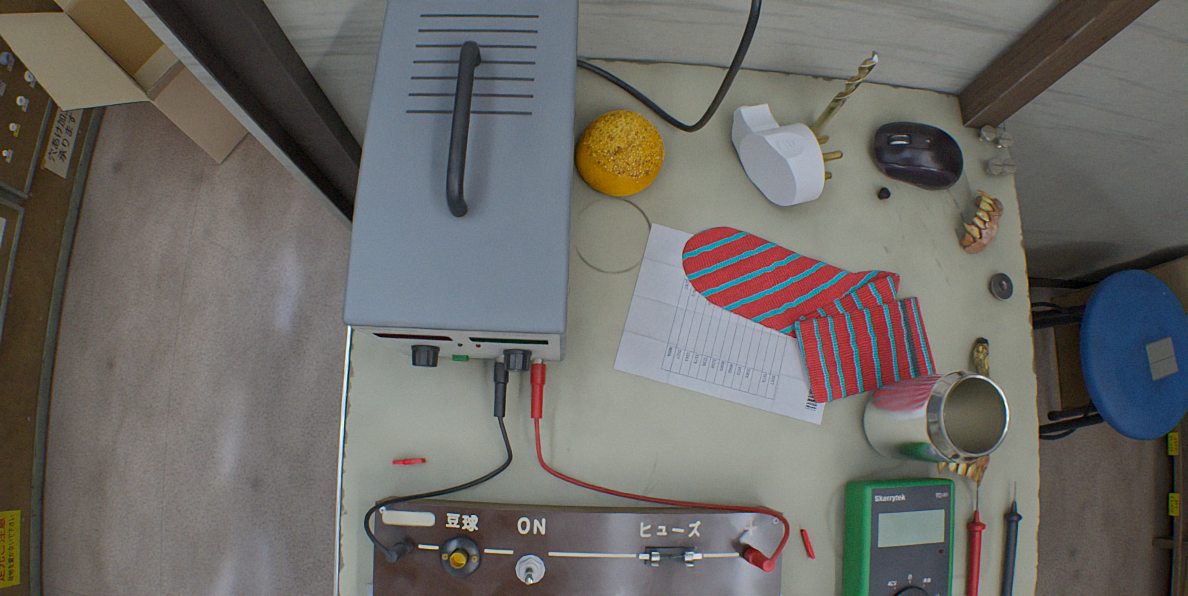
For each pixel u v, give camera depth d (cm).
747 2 48.7
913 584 44.7
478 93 39.1
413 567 44.1
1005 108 52.8
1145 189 75.8
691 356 52.1
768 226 54.6
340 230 134.2
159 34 52.0
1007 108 52.7
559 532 45.0
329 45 56.0
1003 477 50.5
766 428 51.1
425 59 39.5
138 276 130.8
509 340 39.4
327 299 131.0
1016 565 48.8
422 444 50.1
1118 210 84.9
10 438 110.0
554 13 40.5
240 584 118.0
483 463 50.0
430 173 37.9
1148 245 100.3
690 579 44.5
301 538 120.7
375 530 44.6
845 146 56.5
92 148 135.5
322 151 78.9
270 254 132.7
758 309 52.7
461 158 35.4
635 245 54.0
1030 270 123.1
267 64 58.0
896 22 49.0
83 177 133.1
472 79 36.7
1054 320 100.7
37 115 113.7
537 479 49.8
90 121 133.9
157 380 126.2
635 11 51.0
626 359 51.9
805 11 49.1
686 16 51.2
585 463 50.2
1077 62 43.7
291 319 129.9
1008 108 52.7
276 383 127.1
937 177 53.3
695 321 52.7
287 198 135.4
